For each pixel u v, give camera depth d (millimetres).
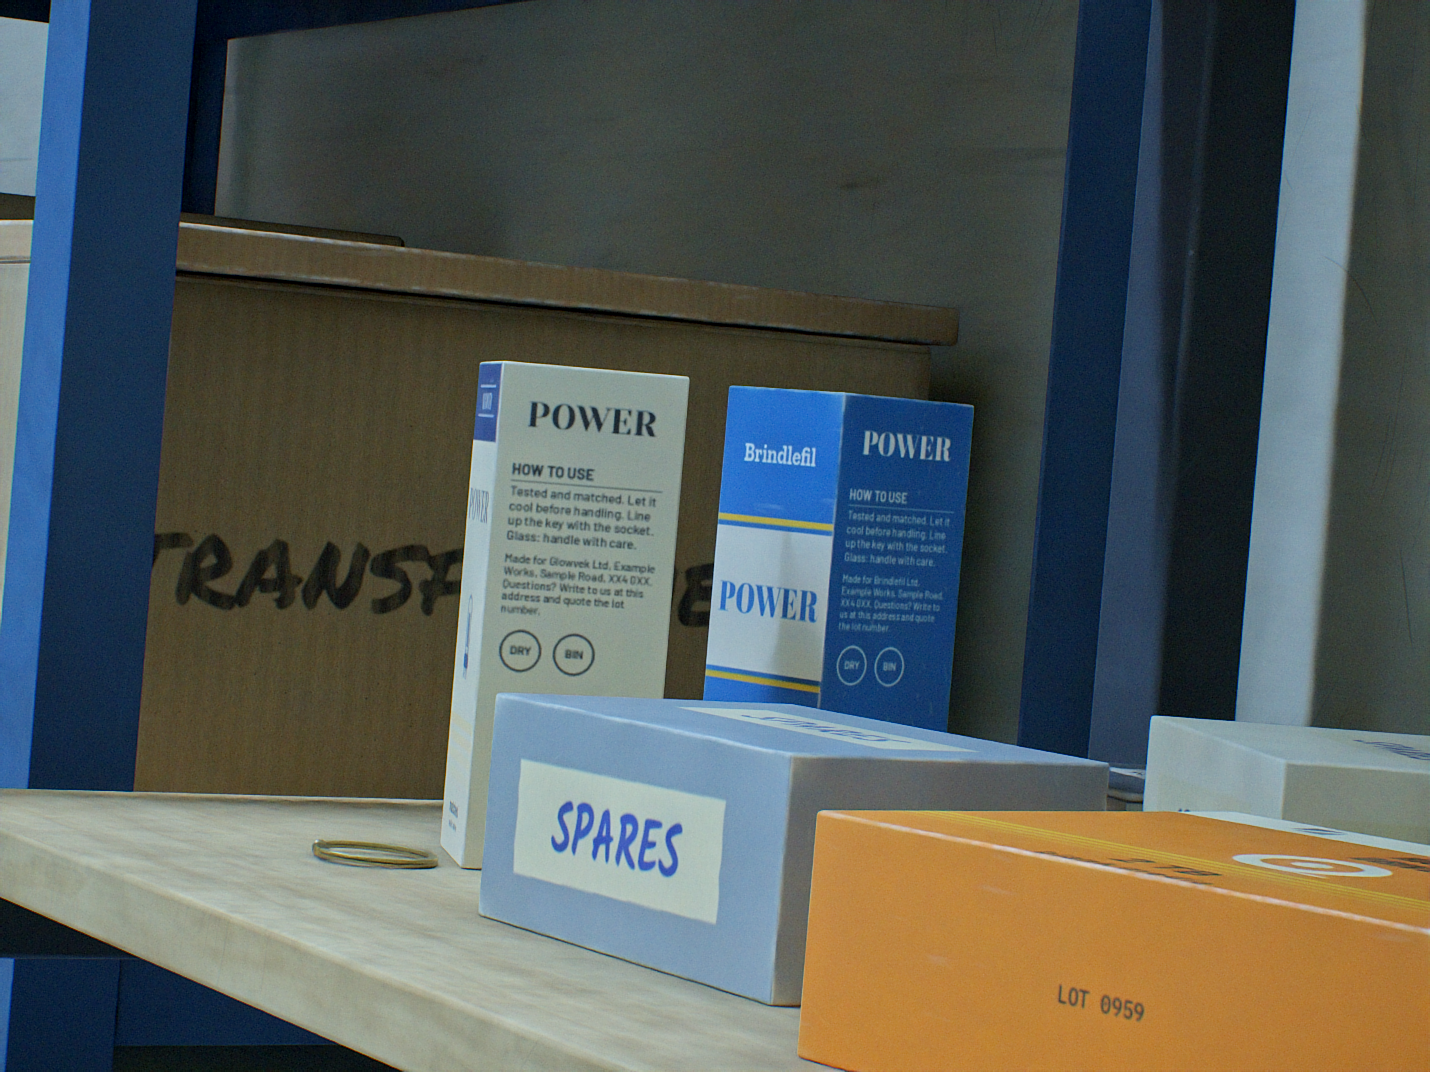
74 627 1166
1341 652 1279
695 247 1678
